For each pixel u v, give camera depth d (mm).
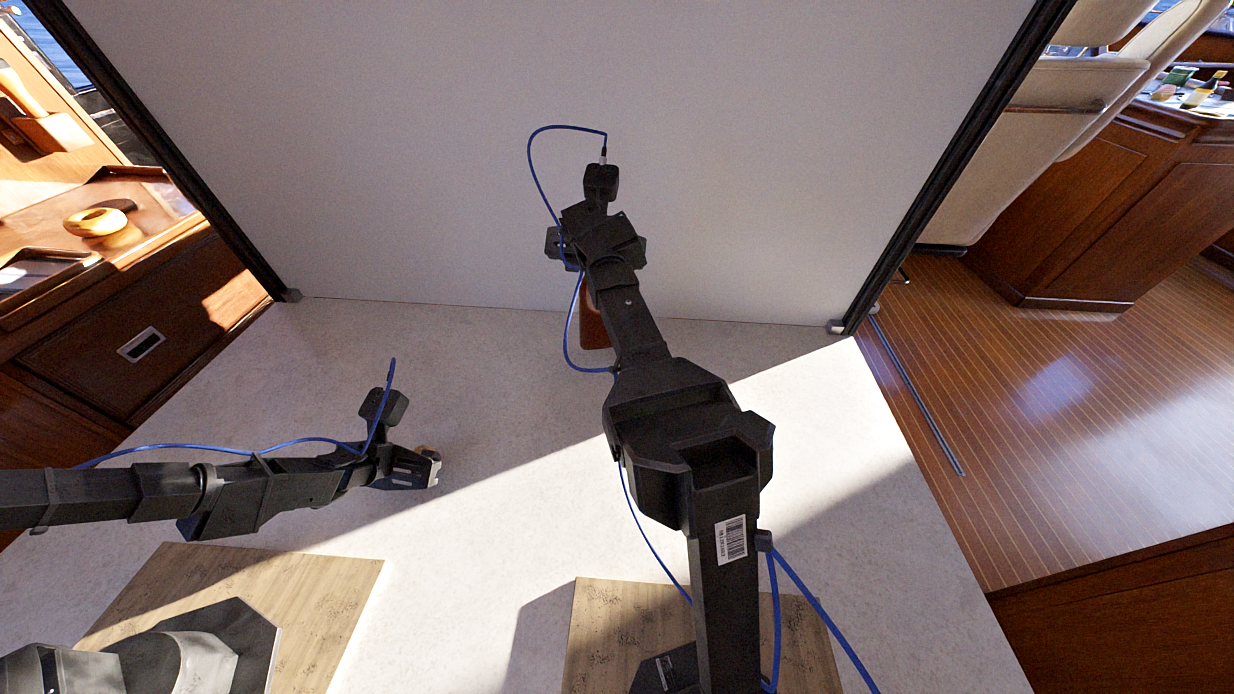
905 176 659
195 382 780
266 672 456
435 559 561
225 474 359
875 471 665
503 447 688
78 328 761
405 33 566
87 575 543
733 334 898
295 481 397
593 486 640
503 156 684
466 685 466
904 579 551
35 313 705
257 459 386
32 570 547
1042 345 1996
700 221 746
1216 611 713
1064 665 942
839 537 589
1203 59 2536
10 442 686
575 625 498
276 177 745
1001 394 1771
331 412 735
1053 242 2019
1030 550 1310
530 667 478
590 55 568
